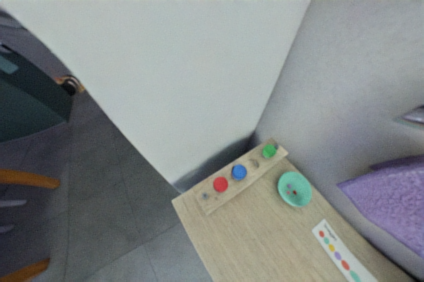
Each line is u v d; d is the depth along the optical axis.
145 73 0.113
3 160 1.200
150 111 0.148
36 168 1.141
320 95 0.206
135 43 0.090
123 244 0.814
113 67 0.093
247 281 0.194
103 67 0.089
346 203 0.240
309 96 0.225
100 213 0.927
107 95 0.106
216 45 0.130
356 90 0.157
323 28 0.155
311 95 0.221
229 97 0.213
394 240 0.197
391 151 0.153
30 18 0.058
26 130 1.357
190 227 0.249
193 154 0.293
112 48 0.083
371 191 0.152
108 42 0.079
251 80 0.210
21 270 0.653
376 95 0.142
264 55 0.180
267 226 0.247
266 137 0.394
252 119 0.335
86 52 0.075
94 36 0.072
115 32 0.077
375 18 0.123
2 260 0.758
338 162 0.226
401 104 0.131
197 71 0.143
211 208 0.210
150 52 0.101
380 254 0.210
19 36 1.695
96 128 1.468
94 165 1.176
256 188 0.294
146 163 1.198
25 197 0.974
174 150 0.238
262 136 0.409
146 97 0.132
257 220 0.255
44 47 1.828
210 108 0.207
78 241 0.801
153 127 0.169
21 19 0.057
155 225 0.902
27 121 1.268
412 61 0.118
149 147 0.193
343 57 0.152
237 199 0.280
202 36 0.114
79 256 0.751
